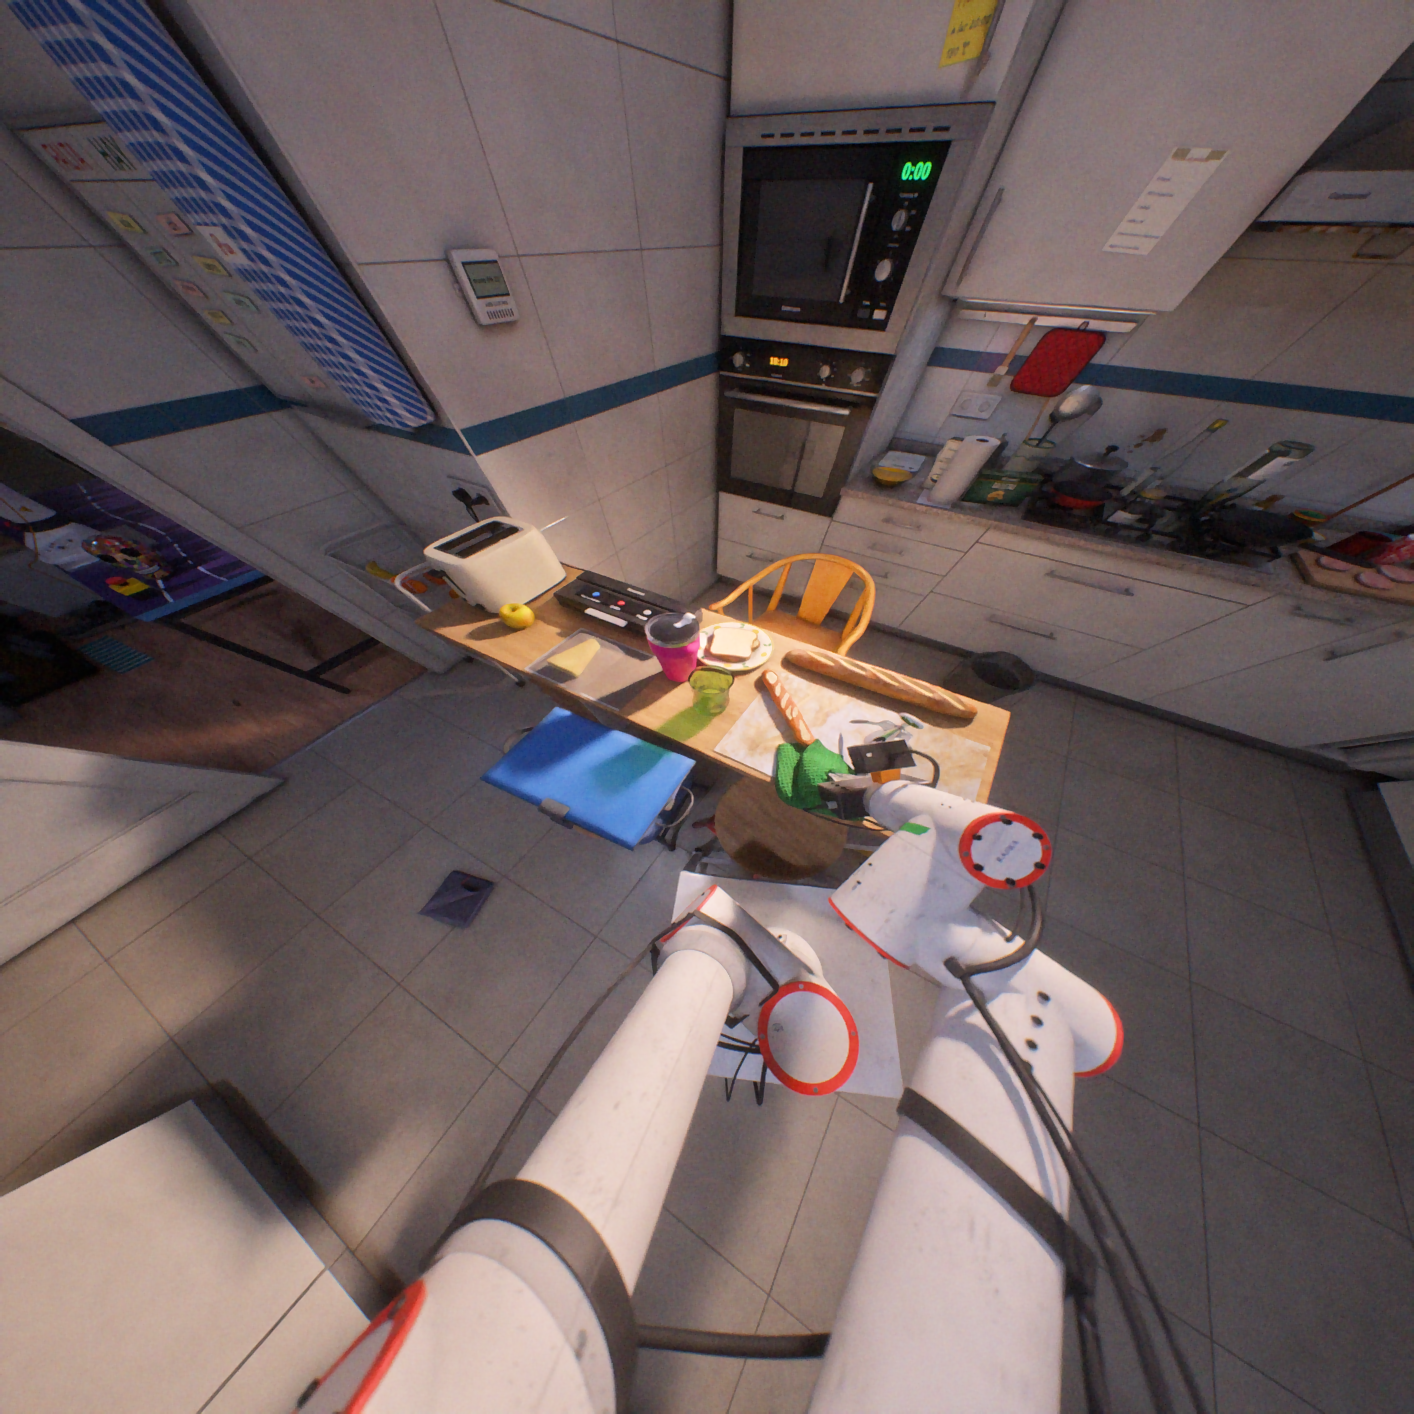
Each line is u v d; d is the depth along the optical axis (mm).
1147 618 1340
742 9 701
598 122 657
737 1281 815
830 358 1084
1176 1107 984
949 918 273
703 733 708
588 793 637
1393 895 1289
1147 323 1072
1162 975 1156
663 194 809
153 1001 1089
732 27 735
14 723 1661
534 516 1013
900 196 799
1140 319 1071
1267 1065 1035
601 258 784
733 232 949
